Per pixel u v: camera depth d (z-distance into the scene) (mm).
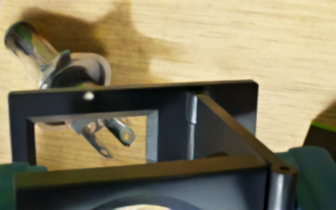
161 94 136
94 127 268
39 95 128
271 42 265
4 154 321
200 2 273
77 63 270
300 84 264
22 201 87
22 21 293
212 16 272
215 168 95
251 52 269
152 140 139
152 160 141
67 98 130
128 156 297
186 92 137
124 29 287
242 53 270
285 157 111
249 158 100
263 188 97
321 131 258
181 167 95
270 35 265
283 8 261
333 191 100
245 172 96
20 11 304
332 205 96
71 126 262
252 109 143
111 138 298
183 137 140
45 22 300
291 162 110
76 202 89
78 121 258
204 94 135
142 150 294
